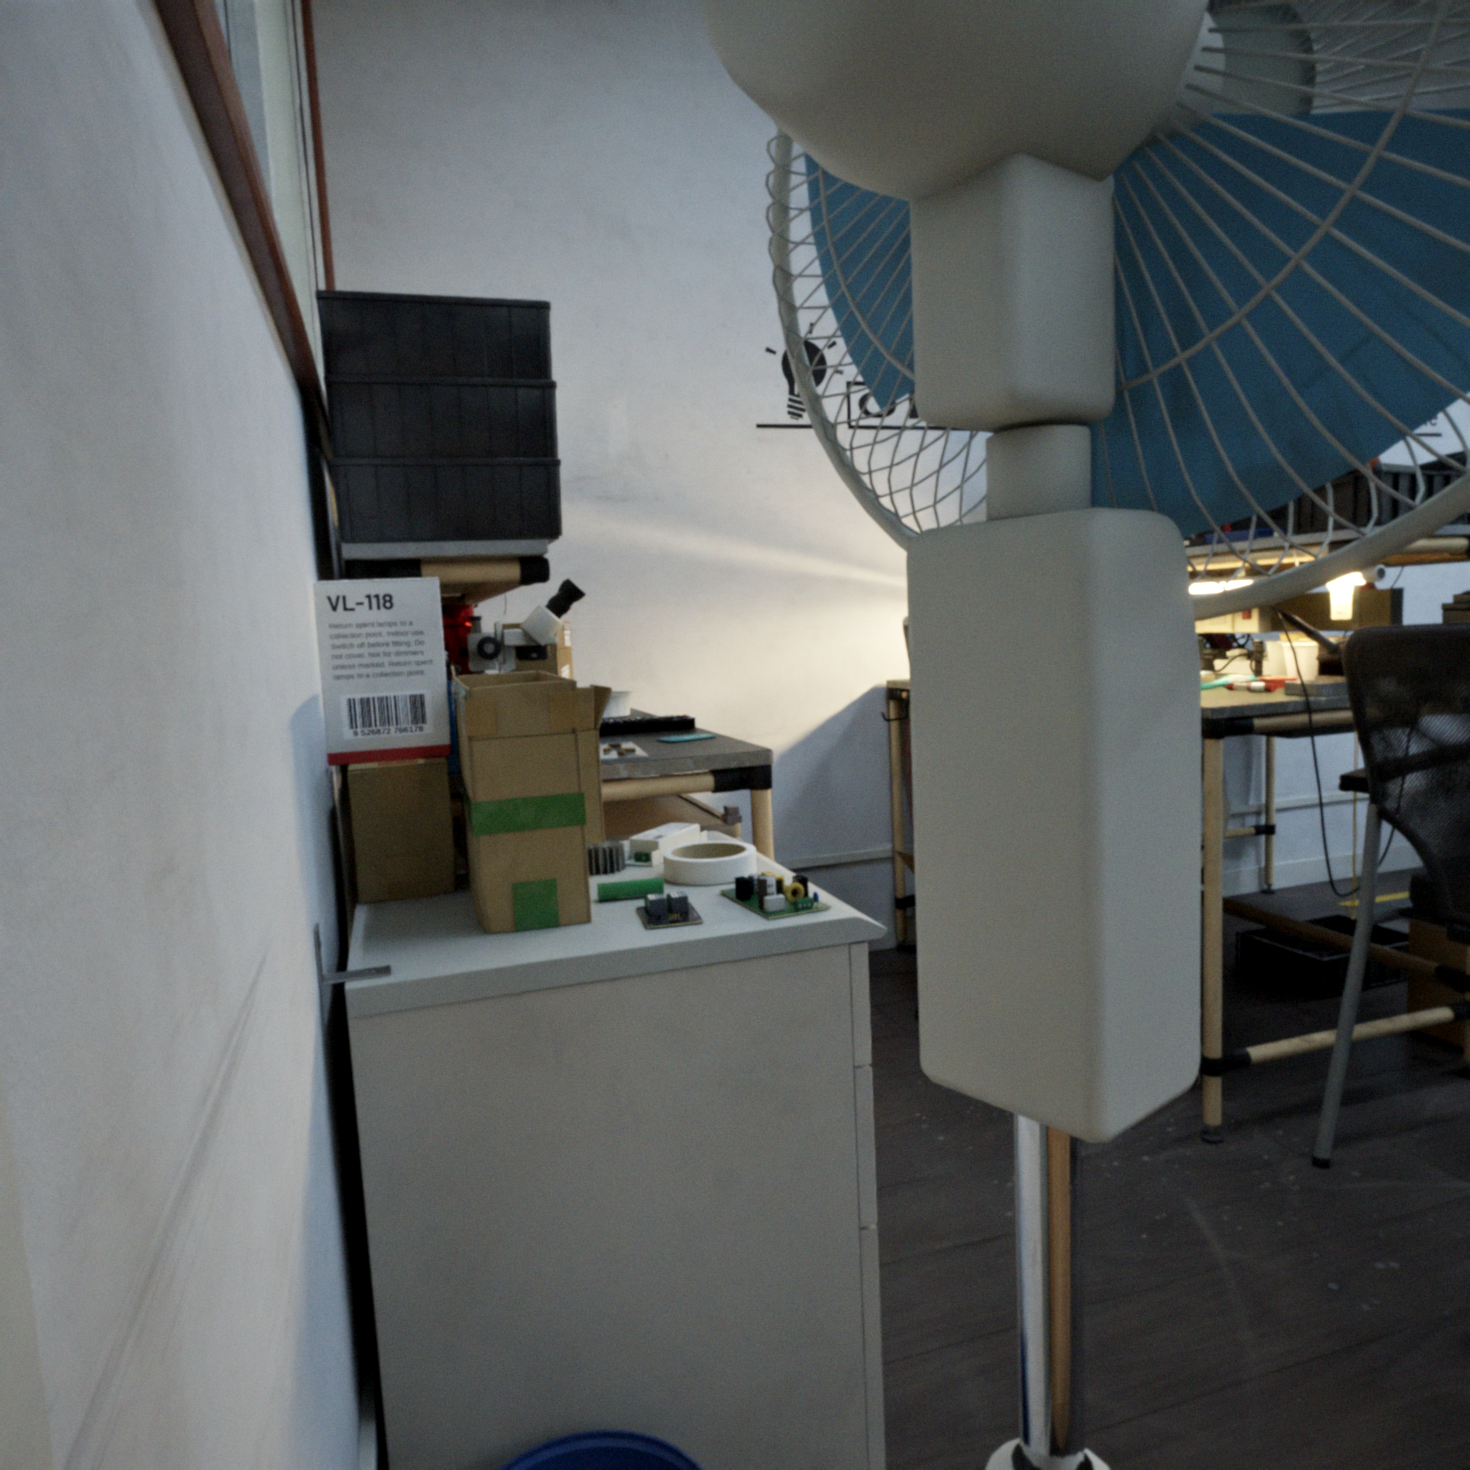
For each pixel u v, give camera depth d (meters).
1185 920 0.381
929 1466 1.147
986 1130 1.881
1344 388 0.356
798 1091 0.953
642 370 2.583
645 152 2.537
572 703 0.943
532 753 0.938
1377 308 0.350
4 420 0.230
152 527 0.369
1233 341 0.378
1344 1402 1.210
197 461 0.472
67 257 0.290
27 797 0.225
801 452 2.730
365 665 1.091
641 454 2.601
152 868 0.328
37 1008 0.221
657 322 2.583
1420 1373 1.249
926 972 0.401
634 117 2.521
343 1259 0.845
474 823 0.928
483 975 0.850
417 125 2.375
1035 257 0.331
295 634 0.880
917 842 0.399
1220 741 1.725
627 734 1.713
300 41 2.134
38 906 0.226
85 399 0.296
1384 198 0.350
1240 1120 1.875
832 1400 0.994
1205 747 1.737
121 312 0.349
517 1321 0.890
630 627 2.632
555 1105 0.883
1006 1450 0.431
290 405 1.029
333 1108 0.867
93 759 0.275
